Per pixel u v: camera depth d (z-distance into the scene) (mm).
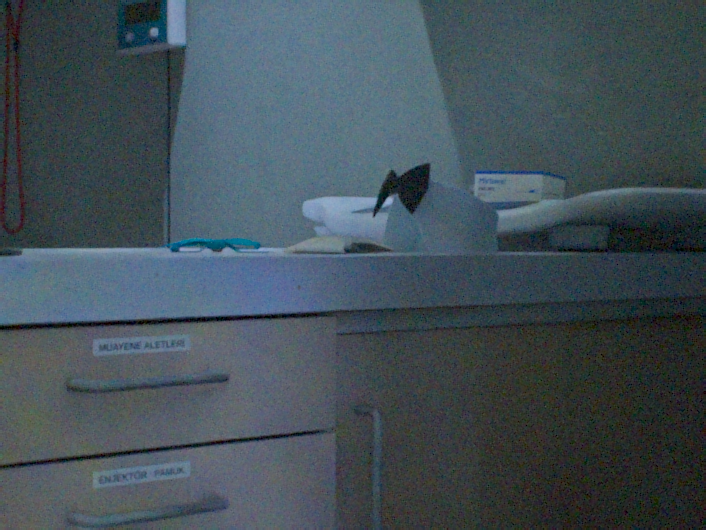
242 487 1398
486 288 1591
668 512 1881
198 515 1366
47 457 1264
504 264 1609
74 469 1281
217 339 1376
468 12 2456
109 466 1303
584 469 1774
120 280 1294
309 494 1451
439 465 1595
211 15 2985
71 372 1277
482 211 1622
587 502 1779
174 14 3019
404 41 2571
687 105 2137
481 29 2435
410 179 1603
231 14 2936
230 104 2942
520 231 1738
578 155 2287
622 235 2226
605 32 2245
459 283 1565
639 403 1840
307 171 2769
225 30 2951
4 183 3492
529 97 2359
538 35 2344
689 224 1816
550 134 2328
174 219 3090
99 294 1281
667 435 1877
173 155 3090
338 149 2703
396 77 2587
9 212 3604
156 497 1336
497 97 2410
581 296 1692
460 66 2471
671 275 1799
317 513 1458
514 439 1671
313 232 2758
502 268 1607
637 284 1757
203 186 3013
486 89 2428
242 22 2910
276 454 1424
